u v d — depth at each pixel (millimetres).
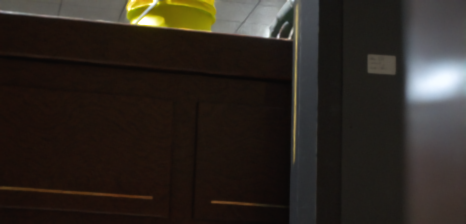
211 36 1959
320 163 1778
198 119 1930
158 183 1890
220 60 1952
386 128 1802
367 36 1835
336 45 1827
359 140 1792
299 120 1815
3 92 1867
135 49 1923
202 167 1913
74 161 1867
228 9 6038
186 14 2197
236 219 1905
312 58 1825
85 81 1909
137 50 1924
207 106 1939
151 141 1903
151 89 1931
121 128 1897
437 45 228
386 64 1827
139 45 1926
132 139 1897
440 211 219
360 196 1771
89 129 1885
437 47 228
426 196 227
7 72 1883
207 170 1913
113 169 1878
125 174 1881
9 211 1833
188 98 1942
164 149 1905
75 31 1907
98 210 1858
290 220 1835
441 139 222
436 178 222
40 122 1869
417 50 238
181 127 1928
